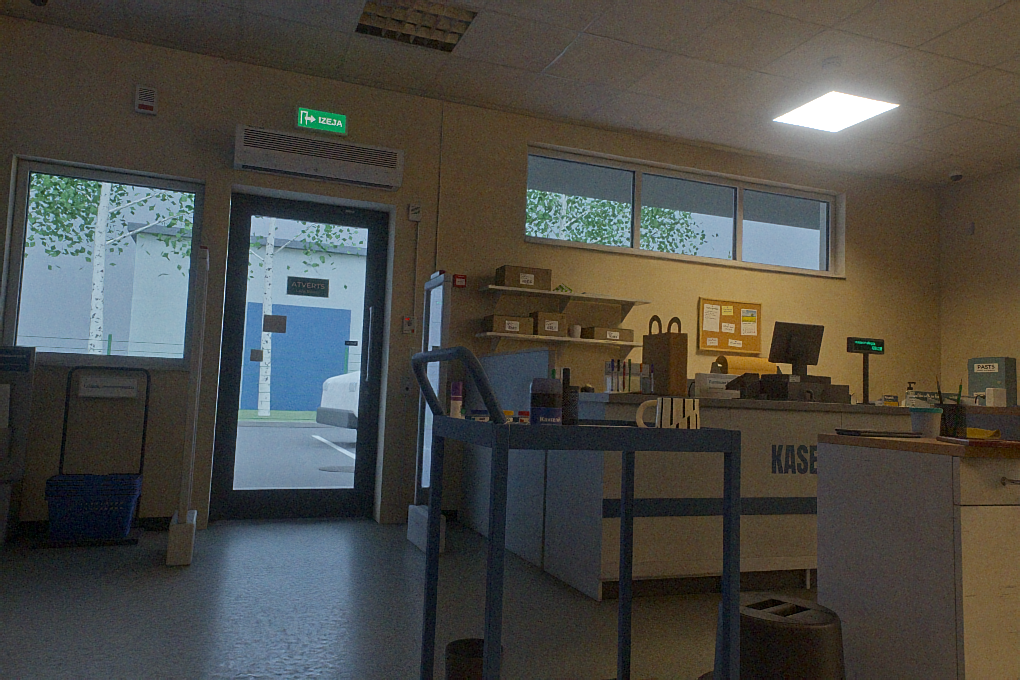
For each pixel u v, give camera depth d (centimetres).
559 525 369.8
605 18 413.8
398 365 512.0
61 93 450.3
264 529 467.0
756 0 390.9
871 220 673.0
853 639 199.5
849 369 653.9
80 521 408.6
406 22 437.6
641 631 288.9
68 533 406.1
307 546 420.8
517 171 552.6
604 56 458.4
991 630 174.6
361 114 513.5
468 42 447.1
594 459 339.9
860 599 198.0
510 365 447.0
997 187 654.2
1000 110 523.3
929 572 180.0
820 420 376.5
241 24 437.8
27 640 258.5
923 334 686.8
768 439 364.5
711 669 251.5
